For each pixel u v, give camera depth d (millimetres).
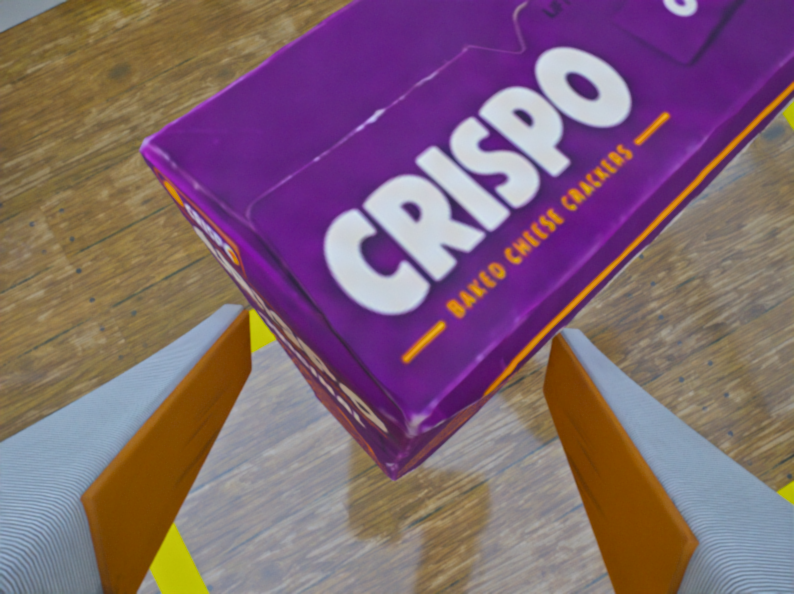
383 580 442
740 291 480
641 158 82
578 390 81
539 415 462
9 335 460
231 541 443
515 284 74
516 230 77
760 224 489
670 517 52
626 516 62
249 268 77
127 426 59
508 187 79
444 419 71
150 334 463
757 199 492
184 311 466
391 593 441
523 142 82
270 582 440
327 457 454
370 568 443
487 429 460
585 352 86
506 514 451
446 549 447
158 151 80
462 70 86
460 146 81
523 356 79
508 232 77
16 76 489
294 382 461
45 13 498
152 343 462
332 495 450
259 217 75
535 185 80
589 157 82
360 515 448
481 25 91
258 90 84
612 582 64
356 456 454
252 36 500
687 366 471
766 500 54
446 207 78
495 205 78
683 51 90
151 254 472
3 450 53
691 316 476
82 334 462
